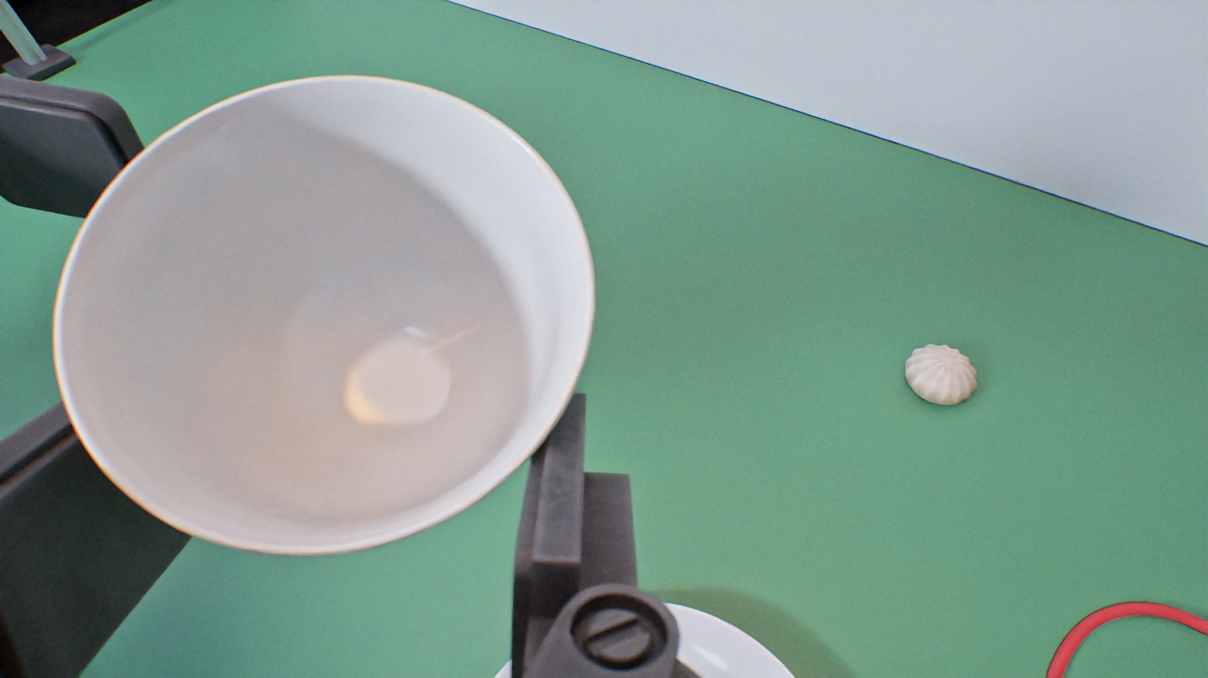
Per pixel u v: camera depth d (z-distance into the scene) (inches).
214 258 4.29
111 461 3.10
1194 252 21.92
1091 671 14.35
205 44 32.64
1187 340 19.72
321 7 34.58
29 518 2.96
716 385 19.29
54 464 3.09
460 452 4.82
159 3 35.66
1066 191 23.53
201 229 4.10
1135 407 18.37
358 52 31.57
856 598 15.50
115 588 3.57
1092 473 17.21
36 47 30.98
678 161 25.67
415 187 4.67
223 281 4.43
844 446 17.95
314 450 4.76
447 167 4.41
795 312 20.87
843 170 25.04
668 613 2.59
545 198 3.98
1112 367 19.21
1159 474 17.12
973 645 14.78
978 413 18.43
